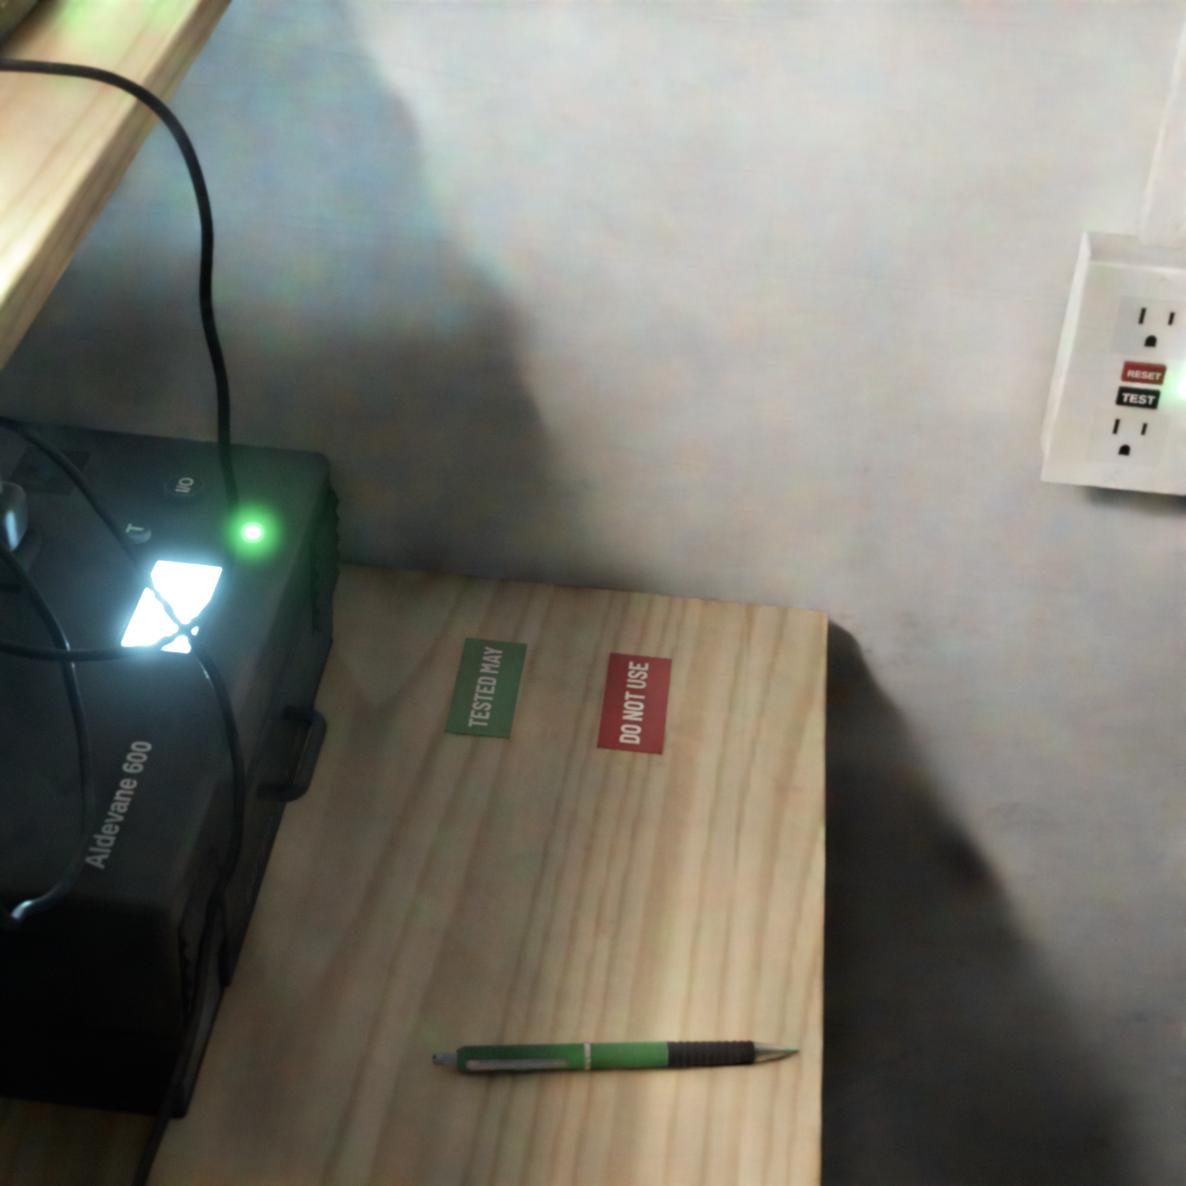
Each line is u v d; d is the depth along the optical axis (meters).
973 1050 1.265
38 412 1.056
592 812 0.939
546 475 1.050
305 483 0.927
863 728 1.127
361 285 0.997
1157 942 1.199
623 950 0.874
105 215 0.987
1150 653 1.080
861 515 1.047
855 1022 1.260
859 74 0.912
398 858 0.909
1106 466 0.975
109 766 0.775
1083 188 0.934
